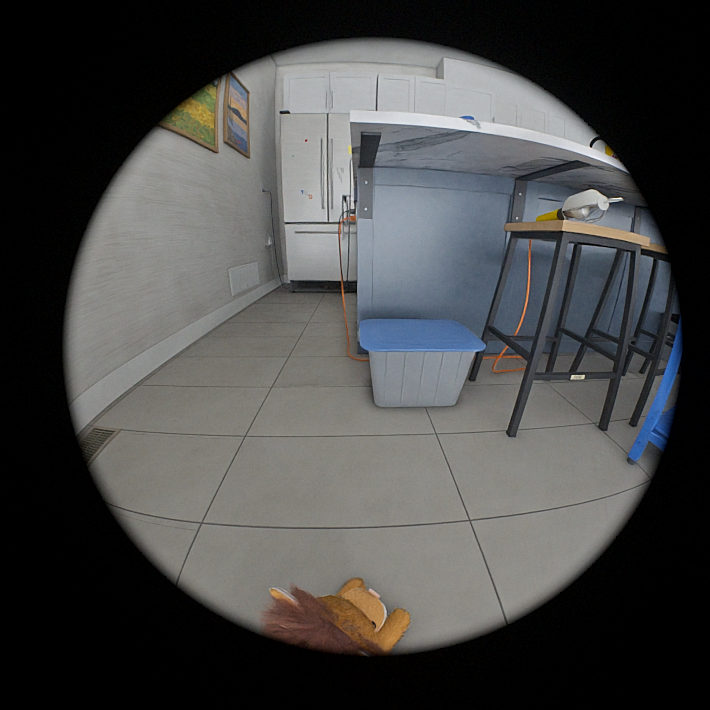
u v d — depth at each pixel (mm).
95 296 857
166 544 476
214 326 1808
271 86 2610
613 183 915
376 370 907
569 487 643
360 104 2439
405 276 1301
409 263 1279
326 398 1035
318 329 1810
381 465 732
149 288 1177
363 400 1027
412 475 701
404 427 885
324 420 910
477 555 499
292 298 2707
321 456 758
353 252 2782
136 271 1082
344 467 722
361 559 496
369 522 573
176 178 1300
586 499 602
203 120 1437
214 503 592
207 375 1177
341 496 636
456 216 1208
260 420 899
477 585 442
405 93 2413
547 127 2761
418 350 843
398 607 412
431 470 717
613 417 919
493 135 684
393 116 651
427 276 1307
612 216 1223
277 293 2936
